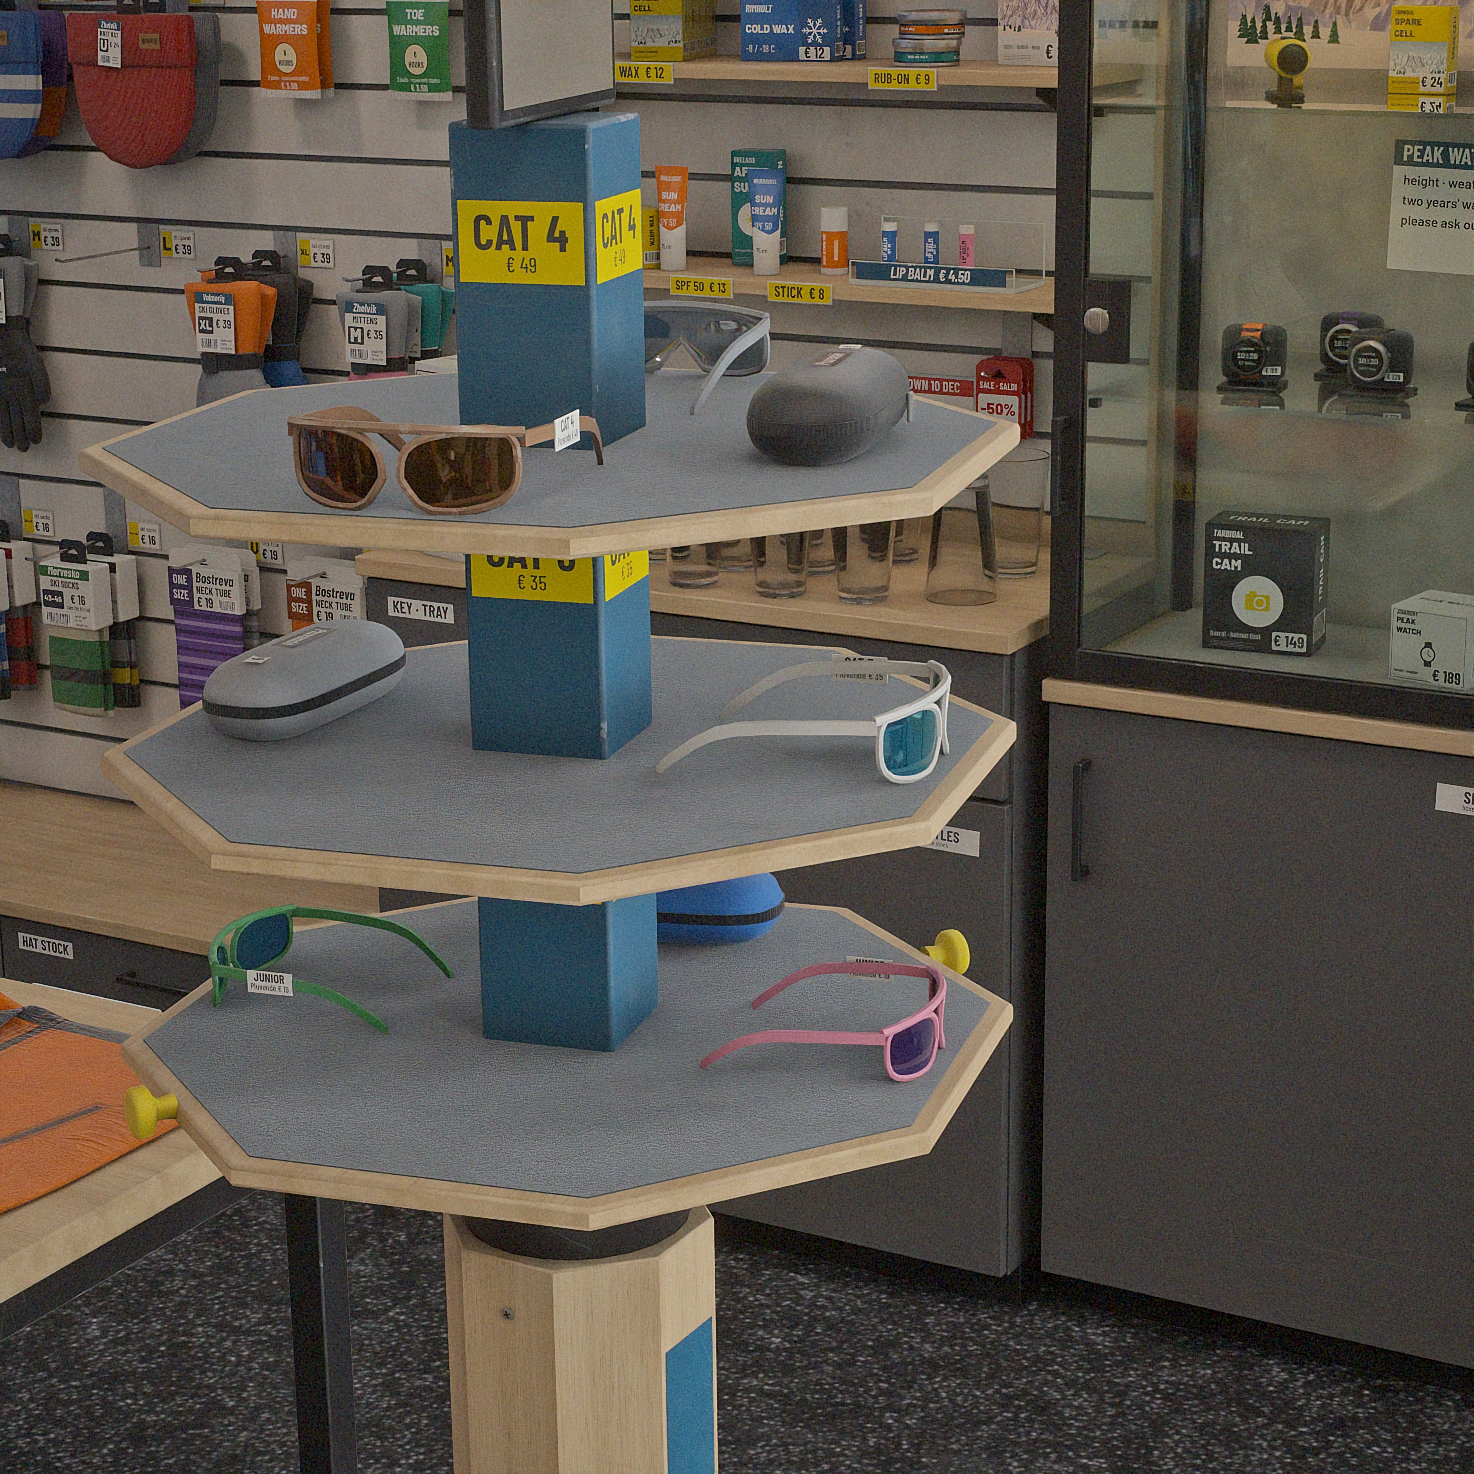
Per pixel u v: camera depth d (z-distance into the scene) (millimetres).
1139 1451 3382
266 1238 3937
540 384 1707
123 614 4594
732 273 3843
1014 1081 3614
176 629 4519
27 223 4571
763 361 1925
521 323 1701
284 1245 3917
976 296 3632
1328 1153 3445
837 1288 3778
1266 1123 3475
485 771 1737
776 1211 3797
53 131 4434
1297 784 3355
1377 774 3306
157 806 1690
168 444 1743
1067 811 3504
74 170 4504
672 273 3851
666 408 1837
